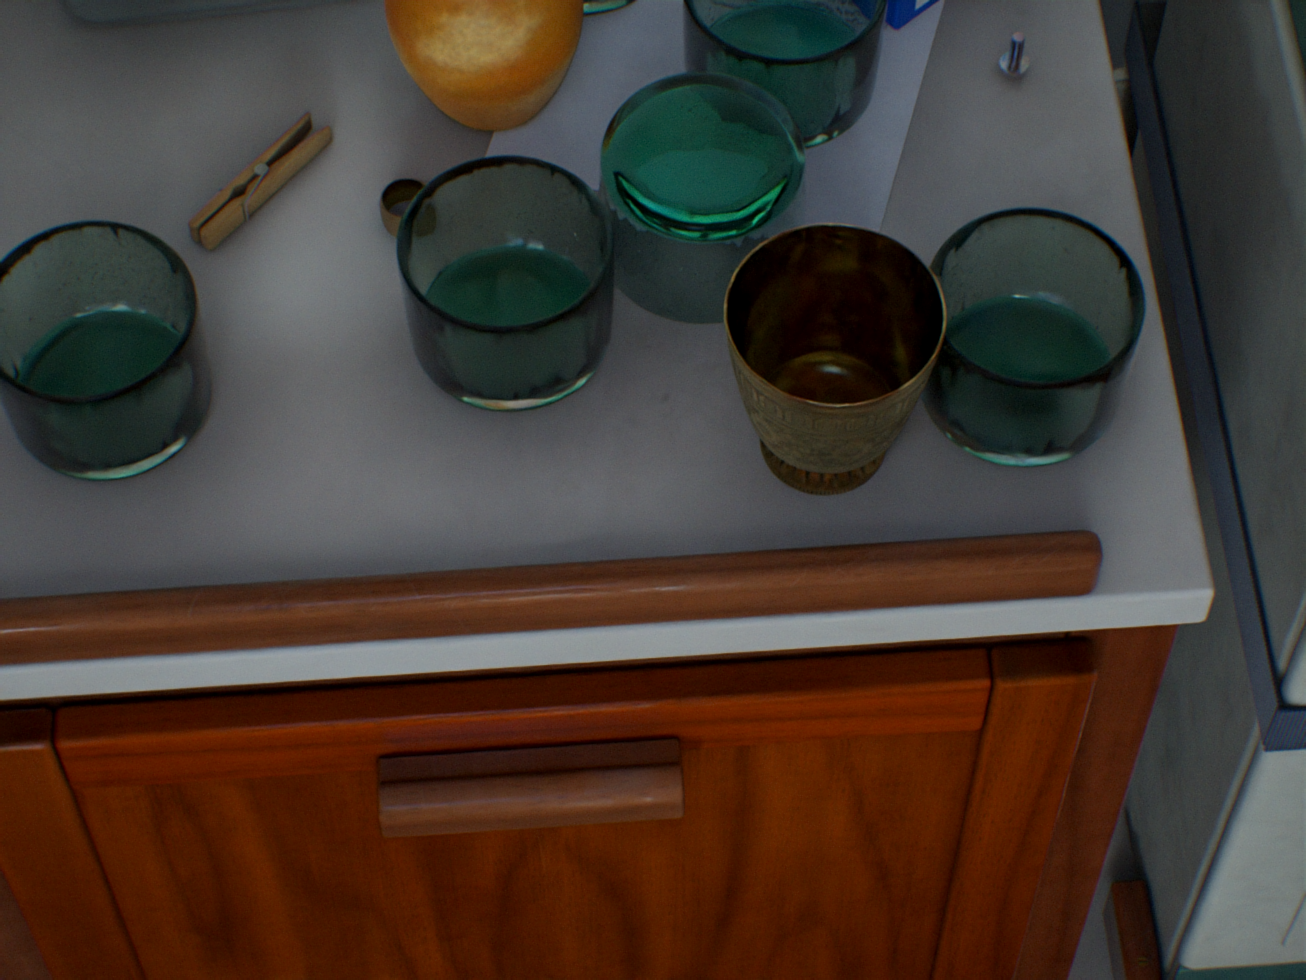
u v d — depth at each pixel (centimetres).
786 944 139.6
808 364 114.7
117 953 133.5
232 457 114.7
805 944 139.8
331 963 137.6
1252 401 135.8
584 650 111.8
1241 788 143.0
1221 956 158.7
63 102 123.9
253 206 120.4
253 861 127.4
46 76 124.6
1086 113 123.6
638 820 118.3
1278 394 131.0
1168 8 148.2
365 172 122.0
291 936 134.6
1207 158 141.8
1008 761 123.2
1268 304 131.8
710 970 141.7
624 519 113.3
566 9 116.6
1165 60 149.6
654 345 117.5
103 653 109.2
